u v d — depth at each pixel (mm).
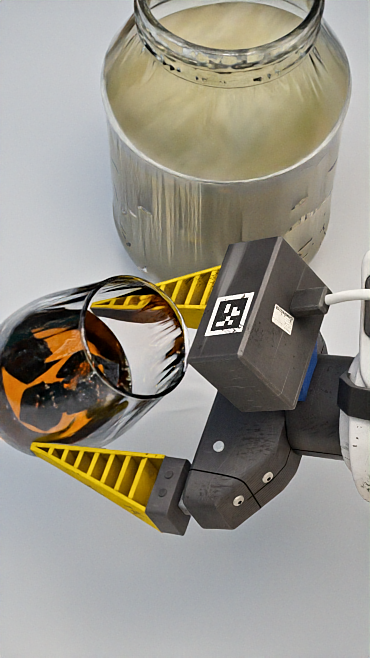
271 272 551
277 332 551
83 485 819
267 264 553
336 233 923
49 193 943
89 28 1031
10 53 1017
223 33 815
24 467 826
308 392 595
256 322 540
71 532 802
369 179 948
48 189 945
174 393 854
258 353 539
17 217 931
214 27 816
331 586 782
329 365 601
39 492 816
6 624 771
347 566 789
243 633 767
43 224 928
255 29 817
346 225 926
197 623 771
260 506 612
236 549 795
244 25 818
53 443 658
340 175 950
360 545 796
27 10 1042
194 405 849
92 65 1010
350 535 800
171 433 838
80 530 803
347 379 572
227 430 608
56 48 1019
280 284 555
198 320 678
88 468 650
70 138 970
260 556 793
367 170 953
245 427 605
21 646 764
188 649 762
